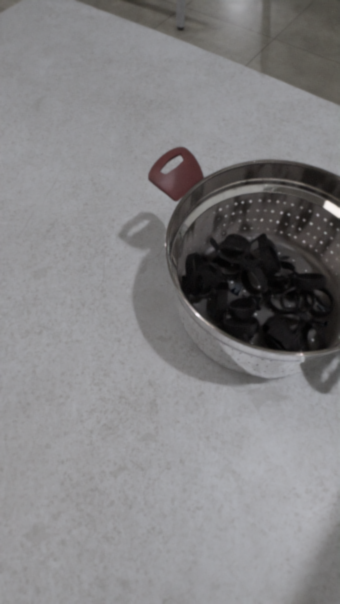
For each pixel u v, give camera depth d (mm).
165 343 495
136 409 458
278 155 644
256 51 2047
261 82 732
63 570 385
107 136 671
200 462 431
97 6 2291
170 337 499
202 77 742
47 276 544
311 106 699
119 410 458
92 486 422
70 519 407
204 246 553
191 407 458
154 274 543
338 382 469
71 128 682
